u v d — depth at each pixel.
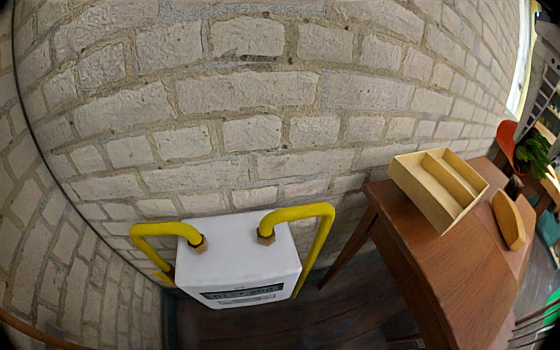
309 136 0.318
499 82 0.328
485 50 0.236
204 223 0.364
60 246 0.192
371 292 0.776
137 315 0.391
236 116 0.270
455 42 0.226
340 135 0.334
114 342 0.215
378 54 0.241
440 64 0.263
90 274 0.267
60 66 0.116
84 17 0.095
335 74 0.258
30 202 0.127
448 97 0.329
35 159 0.151
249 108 0.265
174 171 0.301
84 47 0.125
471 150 0.552
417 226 0.288
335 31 0.211
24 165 0.116
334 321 0.674
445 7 0.172
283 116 0.287
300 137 0.316
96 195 0.278
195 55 0.197
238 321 0.675
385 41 0.227
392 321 0.618
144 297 0.482
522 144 0.067
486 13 0.146
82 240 0.279
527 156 0.059
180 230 0.265
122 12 0.123
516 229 0.158
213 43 0.195
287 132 0.306
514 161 0.080
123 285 0.392
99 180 0.261
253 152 0.318
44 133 0.156
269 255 0.316
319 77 0.256
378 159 0.403
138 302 0.434
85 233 0.299
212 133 0.277
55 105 0.144
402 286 0.291
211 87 0.230
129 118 0.219
